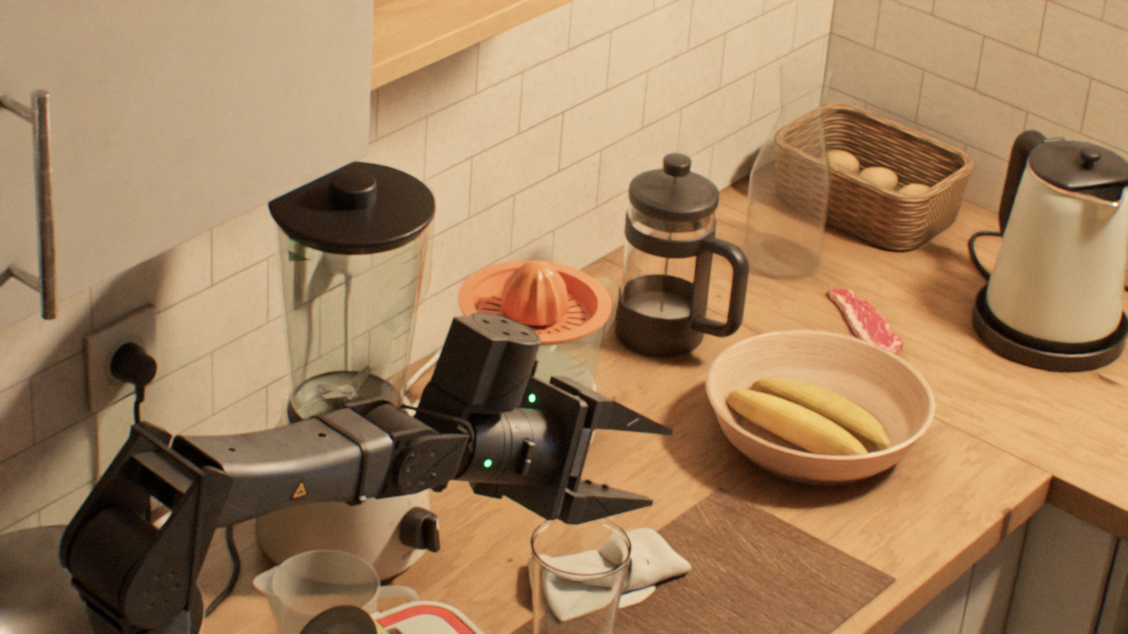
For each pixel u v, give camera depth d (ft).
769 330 9.077
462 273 8.743
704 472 8.282
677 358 8.872
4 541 7.139
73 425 7.412
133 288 7.387
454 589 7.654
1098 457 8.514
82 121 5.375
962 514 8.174
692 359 8.873
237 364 7.933
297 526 7.530
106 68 5.369
